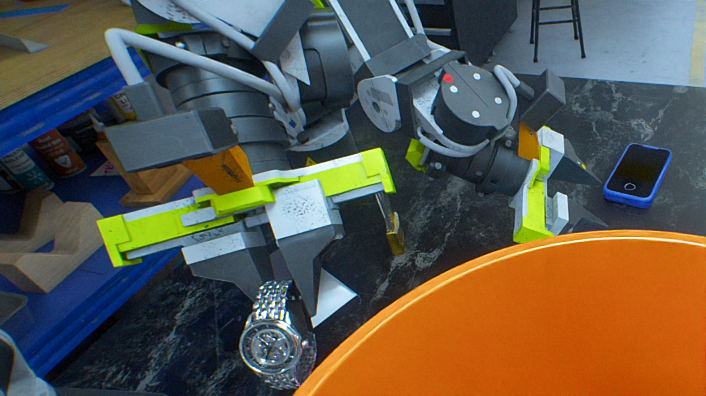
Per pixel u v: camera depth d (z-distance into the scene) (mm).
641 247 223
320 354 517
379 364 198
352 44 446
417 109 432
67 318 907
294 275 341
